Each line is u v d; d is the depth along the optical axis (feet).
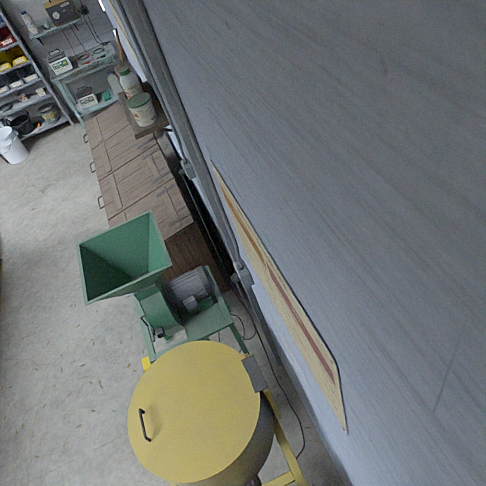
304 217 1.422
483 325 0.659
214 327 7.728
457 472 1.108
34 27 15.151
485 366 0.708
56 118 17.550
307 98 0.924
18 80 16.490
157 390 5.730
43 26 15.713
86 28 16.460
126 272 7.268
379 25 0.565
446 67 0.482
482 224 0.547
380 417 1.732
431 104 0.536
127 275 7.284
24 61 15.613
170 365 5.939
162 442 5.261
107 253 7.133
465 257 0.621
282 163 1.380
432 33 0.479
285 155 1.302
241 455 5.094
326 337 2.096
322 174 1.057
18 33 15.682
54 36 16.242
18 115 17.677
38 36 15.173
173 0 1.884
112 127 12.005
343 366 2.011
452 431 0.994
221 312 7.943
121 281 7.053
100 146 11.627
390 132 0.660
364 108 0.704
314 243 1.450
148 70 5.828
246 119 1.590
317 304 1.924
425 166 0.611
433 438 1.172
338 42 0.688
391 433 1.673
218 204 4.456
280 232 1.987
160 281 7.789
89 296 6.243
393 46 0.556
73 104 16.753
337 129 0.846
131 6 3.372
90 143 12.005
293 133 1.128
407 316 0.941
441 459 1.190
